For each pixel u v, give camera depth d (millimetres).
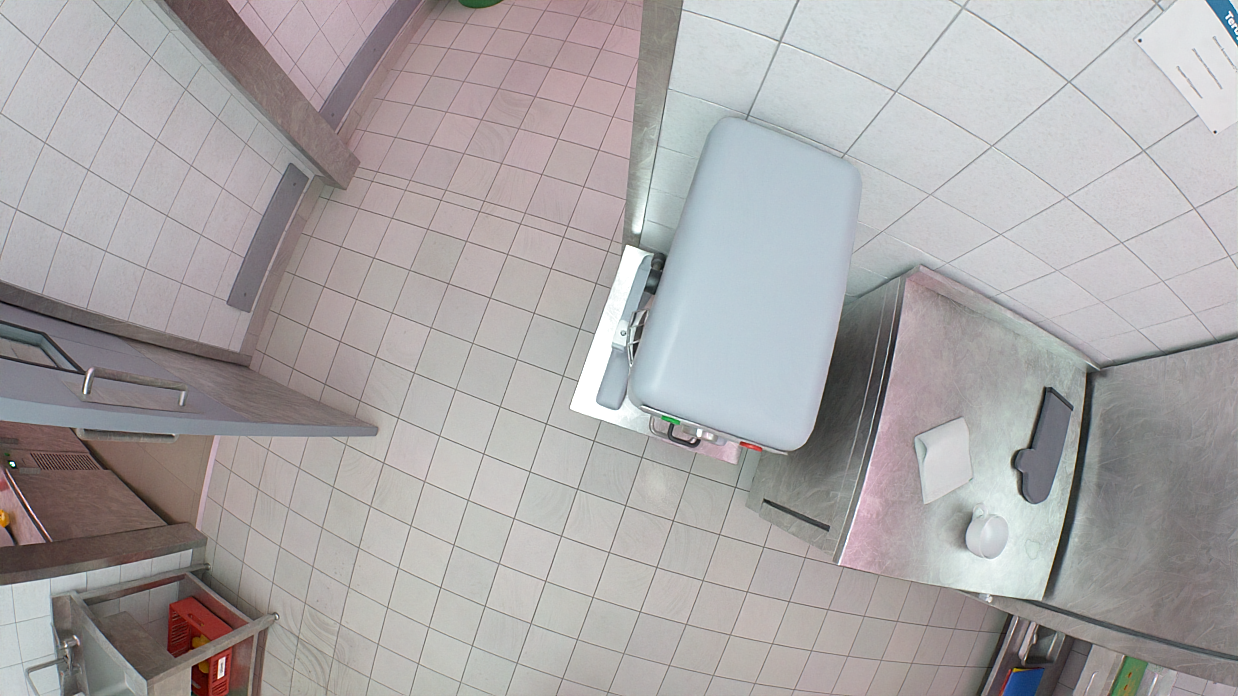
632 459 1859
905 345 1034
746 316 669
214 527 1749
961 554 942
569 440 1869
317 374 1896
